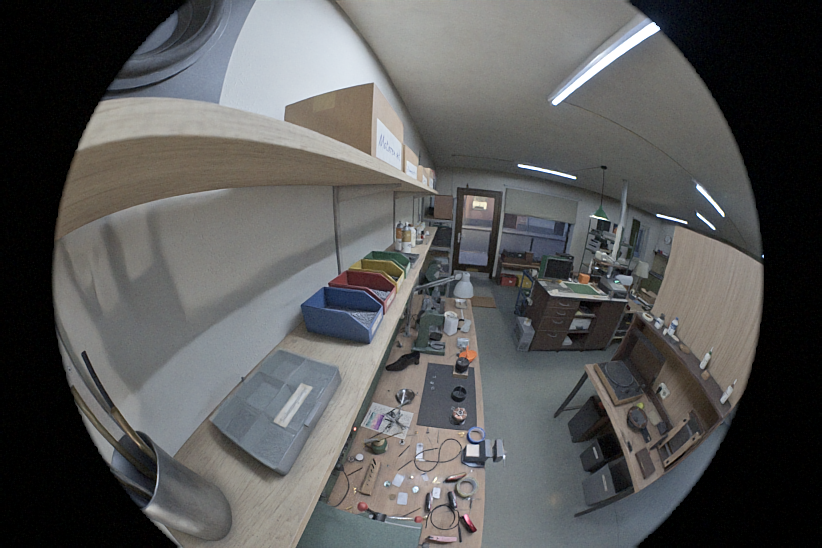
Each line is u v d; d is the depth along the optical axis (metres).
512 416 1.622
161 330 0.144
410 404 1.083
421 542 0.343
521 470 1.062
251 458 0.156
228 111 0.056
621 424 0.635
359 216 0.813
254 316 0.344
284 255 0.425
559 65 0.435
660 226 3.106
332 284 0.540
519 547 0.391
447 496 0.558
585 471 0.812
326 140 0.150
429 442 0.845
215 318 0.250
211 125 0.051
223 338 0.264
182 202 0.167
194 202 0.189
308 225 0.501
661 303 0.820
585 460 0.883
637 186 1.710
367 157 0.242
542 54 0.411
